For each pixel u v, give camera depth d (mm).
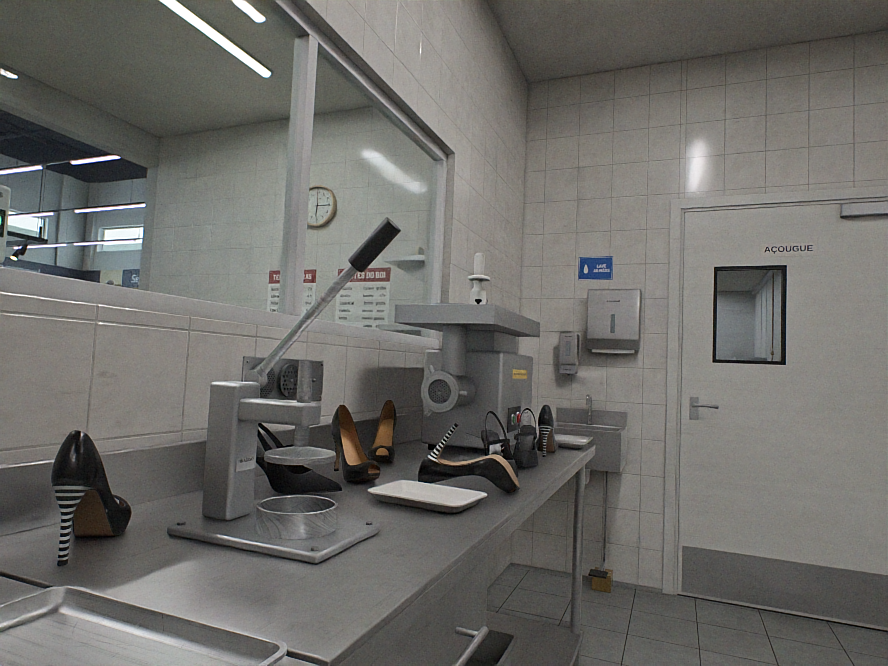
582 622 2727
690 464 3148
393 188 3975
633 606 2944
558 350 3465
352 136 4131
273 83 3822
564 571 3358
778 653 2503
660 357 3246
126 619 568
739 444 3066
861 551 2833
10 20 3227
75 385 937
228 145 4565
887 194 2892
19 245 8488
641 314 3302
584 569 3316
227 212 4518
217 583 687
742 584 3012
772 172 3103
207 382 1201
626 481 3266
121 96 4117
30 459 874
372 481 1331
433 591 744
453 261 2502
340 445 1369
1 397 835
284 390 1415
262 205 4392
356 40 1724
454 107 2479
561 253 3501
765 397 3037
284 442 1412
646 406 3255
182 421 1143
